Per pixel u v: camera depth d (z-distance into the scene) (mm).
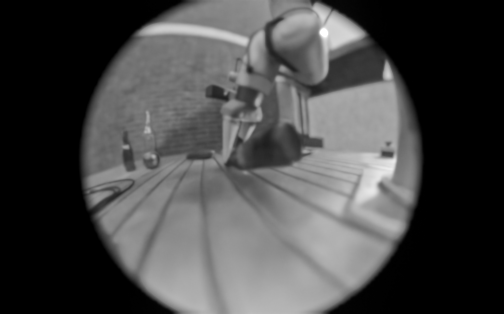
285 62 107
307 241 54
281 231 70
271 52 99
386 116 667
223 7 660
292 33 60
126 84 479
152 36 421
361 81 1348
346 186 115
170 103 820
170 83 763
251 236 66
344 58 931
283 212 92
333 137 1566
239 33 968
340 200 89
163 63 645
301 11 63
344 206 78
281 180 174
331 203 89
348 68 1136
